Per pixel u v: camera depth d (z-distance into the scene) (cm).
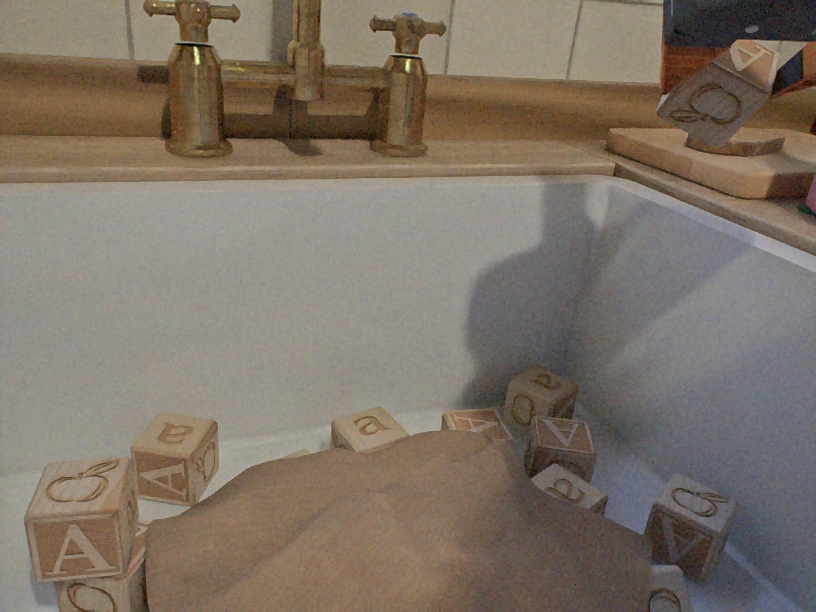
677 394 58.3
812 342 46.6
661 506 50.7
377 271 59.0
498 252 62.9
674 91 44.5
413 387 65.7
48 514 37.9
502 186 60.2
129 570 41.1
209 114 54.8
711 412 55.1
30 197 46.6
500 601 36.6
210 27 61.5
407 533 39.1
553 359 71.1
